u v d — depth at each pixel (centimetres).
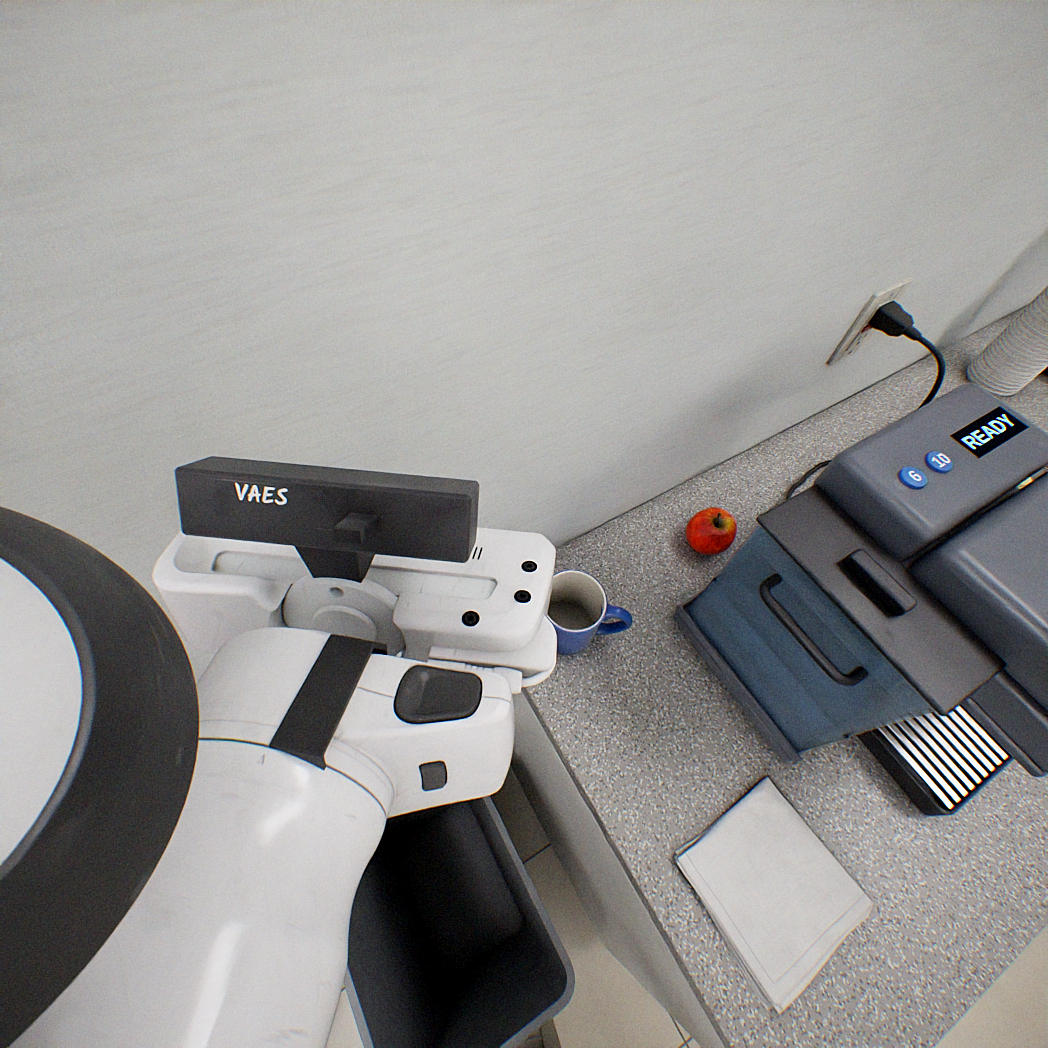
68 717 7.9
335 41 21.6
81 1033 11.9
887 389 95.5
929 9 36.4
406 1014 90.4
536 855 133.4
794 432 89.6
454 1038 87.3
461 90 25.4
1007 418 50.4
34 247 21.7
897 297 70.3
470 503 21.5
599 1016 117.8
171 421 30.7
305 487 21.7
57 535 10.2
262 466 23.1
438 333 35.9
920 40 38.2
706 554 75.3
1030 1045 116.8
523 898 100.0
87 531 33.5
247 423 33.5
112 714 8.5
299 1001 14.1
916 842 58.6
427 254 31.0
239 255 25.9
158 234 23.5
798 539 47.4
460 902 127.8
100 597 9.5
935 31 38.2
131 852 8.6
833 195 46.9
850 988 52.0
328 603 25.2
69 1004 12.3
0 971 6.8
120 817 8.4
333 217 26.8
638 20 27.1
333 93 22.9
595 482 67.2
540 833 135.9
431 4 22.3
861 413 92.3
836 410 92.5
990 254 77.5
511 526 64.4
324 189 25.6
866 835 58.9
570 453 58.1
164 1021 12.3
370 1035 75.0
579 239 36.0
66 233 21.9
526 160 29.7
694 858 56.5
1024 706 42.6
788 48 33.0
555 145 29.9
